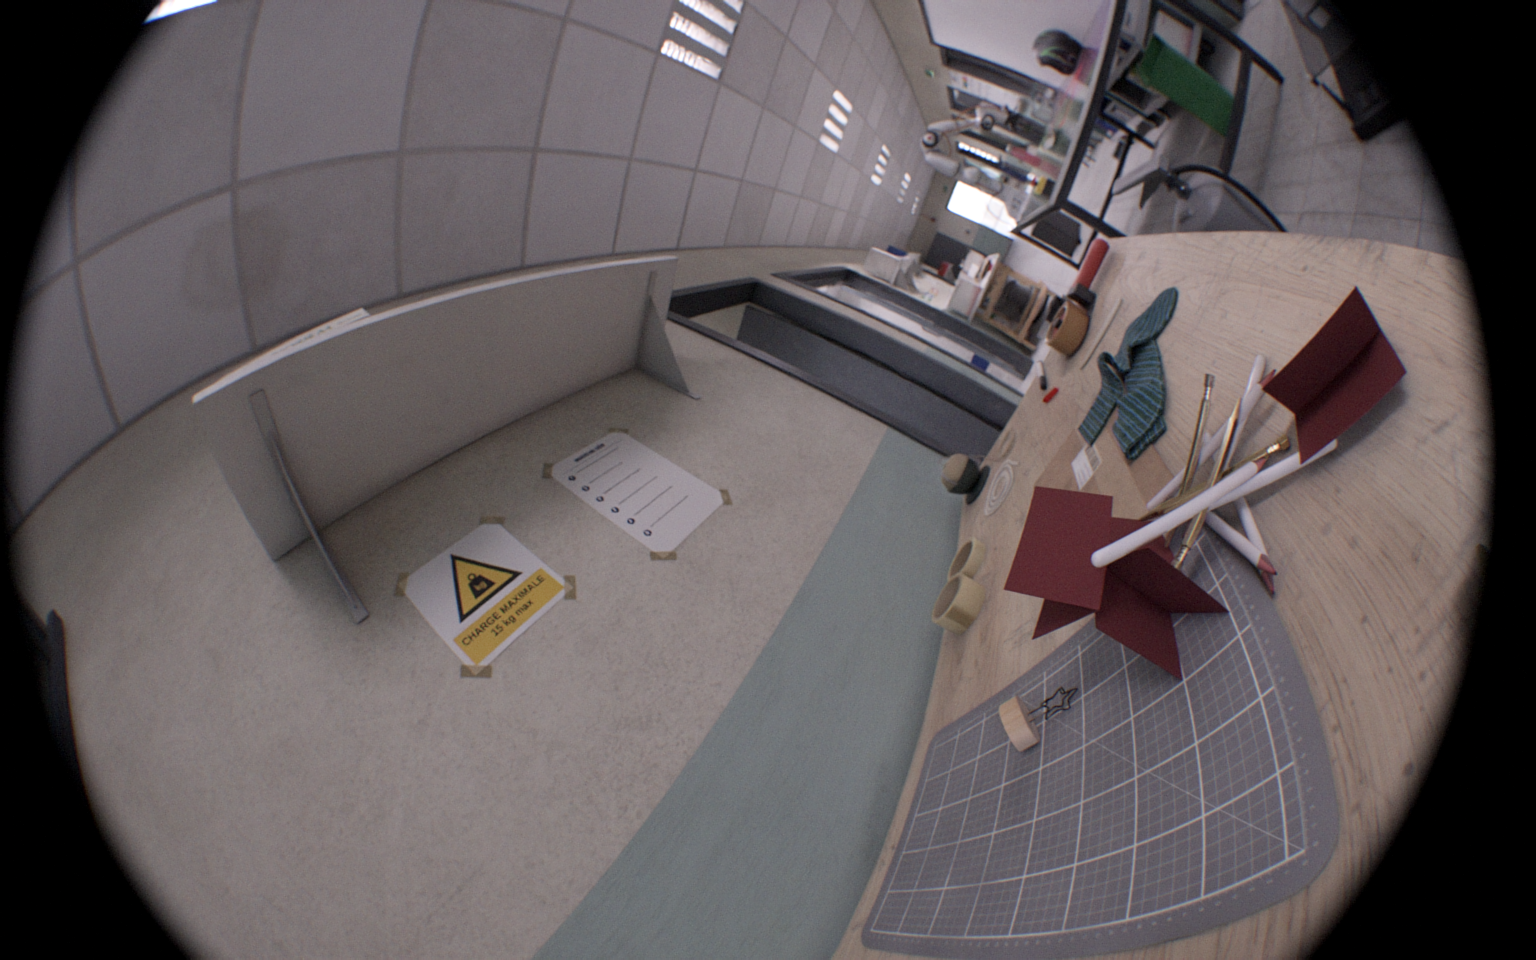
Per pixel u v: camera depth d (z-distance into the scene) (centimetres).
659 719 47.7
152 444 32.4
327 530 48.5
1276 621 10.0
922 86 420.1
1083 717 23.7
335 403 43.9
